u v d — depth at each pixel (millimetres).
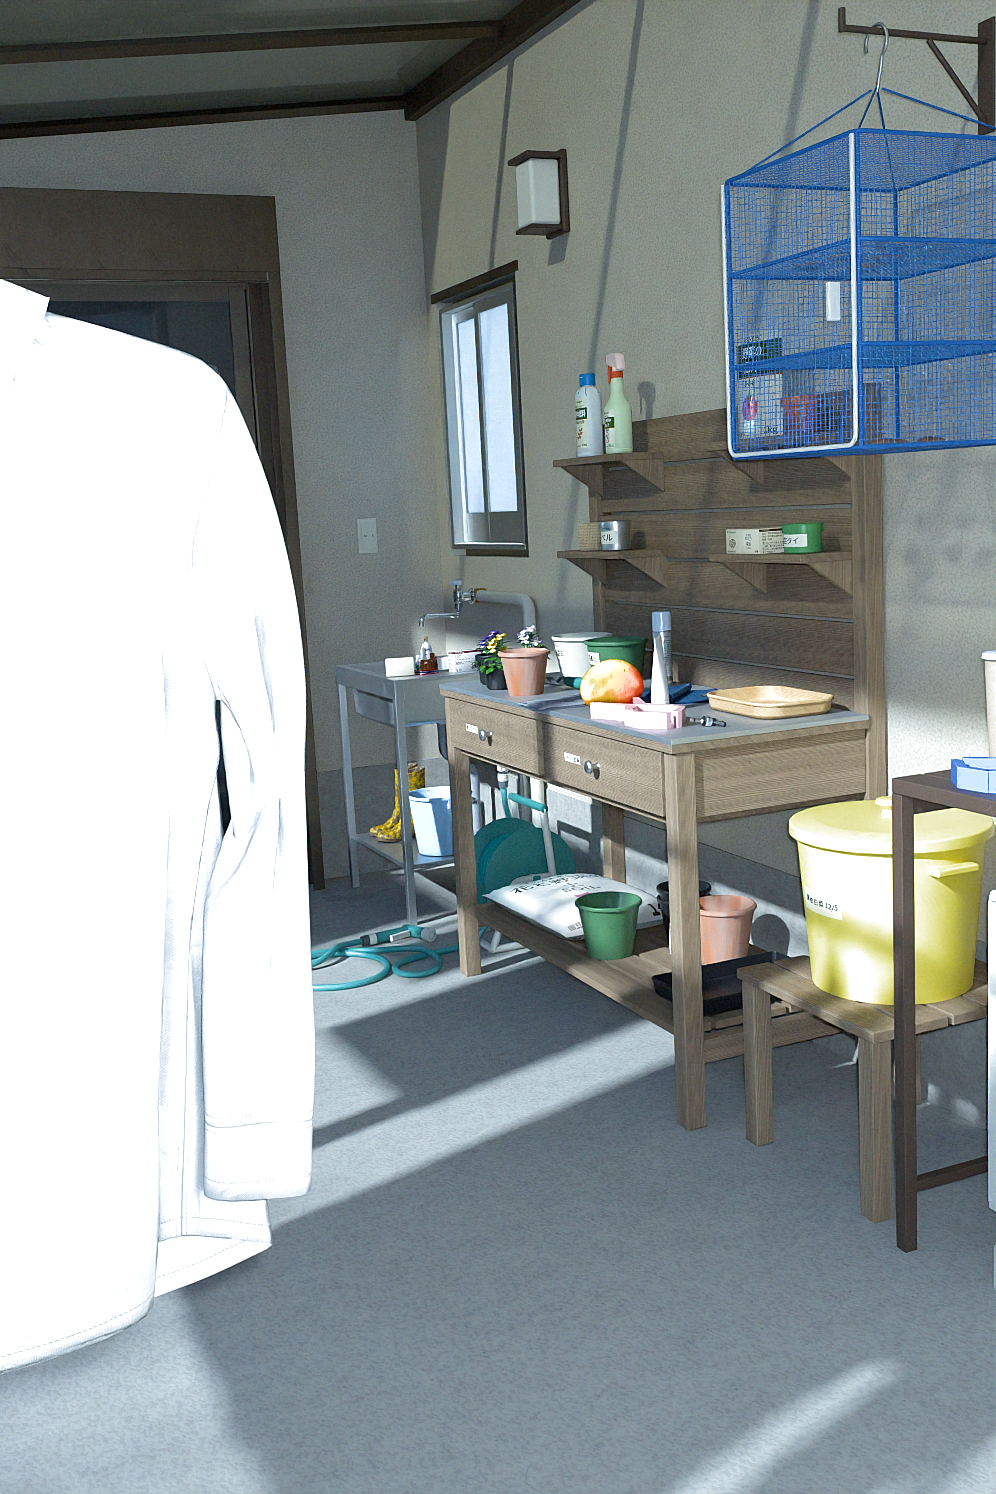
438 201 4884
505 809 4575
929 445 2409
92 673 1068
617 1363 2185
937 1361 2148
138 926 1079
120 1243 1100
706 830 3761
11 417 1005
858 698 3043
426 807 4590
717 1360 2179
